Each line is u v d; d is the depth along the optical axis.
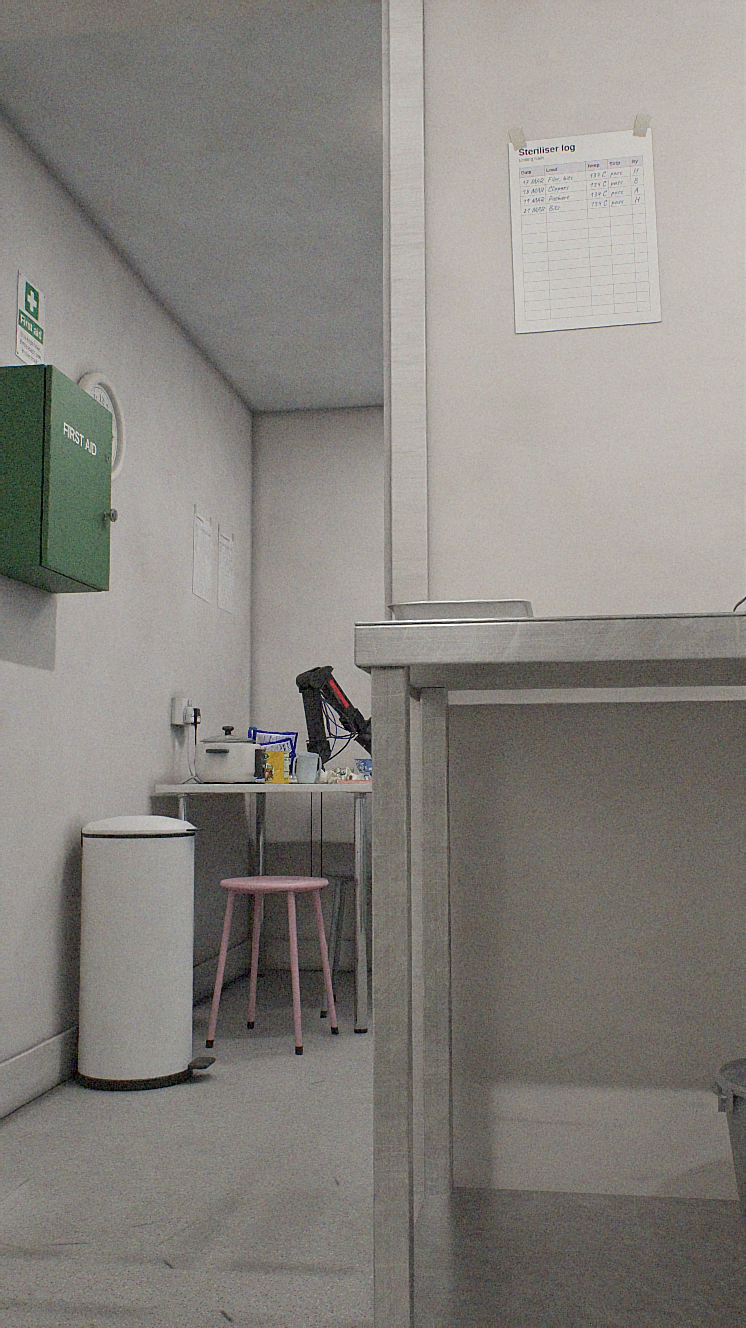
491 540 1.711
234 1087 2.878
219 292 3.743
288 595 4.857
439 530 1.724
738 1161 1.292
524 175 1.757
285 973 4.614
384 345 1.763
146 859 2.913
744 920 1.605
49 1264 1.819
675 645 1.124
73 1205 2.074
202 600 4.208
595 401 1.708
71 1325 1.613
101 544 2.892
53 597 2.968
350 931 4.680
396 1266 1.137
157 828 2.933
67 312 3.089
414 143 1.777
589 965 1.630
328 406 4.876
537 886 1.652
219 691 4.394
